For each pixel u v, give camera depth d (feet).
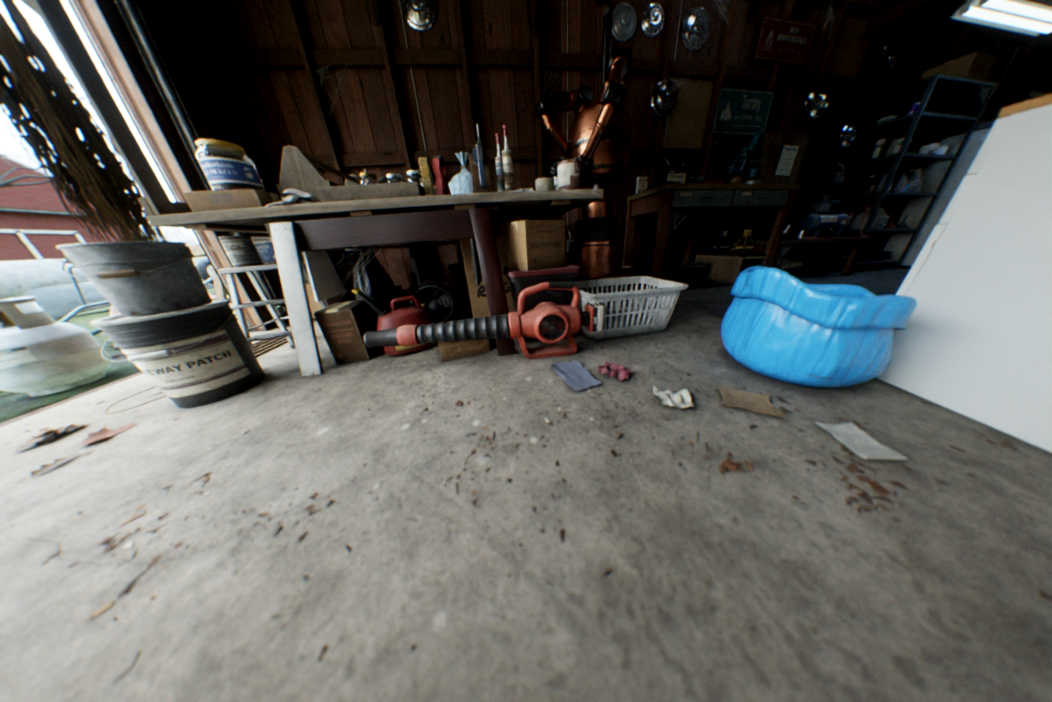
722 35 6.202
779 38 6.187
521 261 3.397
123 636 0.958
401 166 6.467
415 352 3.810
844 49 6.721
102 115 2.196
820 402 2.151
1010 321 1.623
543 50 5.862
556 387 2.696
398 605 1.061
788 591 1.013
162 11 4.138
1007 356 1.639
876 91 7.236
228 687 0.837
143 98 3.667
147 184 2.507
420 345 3.796
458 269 6.341
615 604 1.029
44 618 1.005
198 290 2.620
